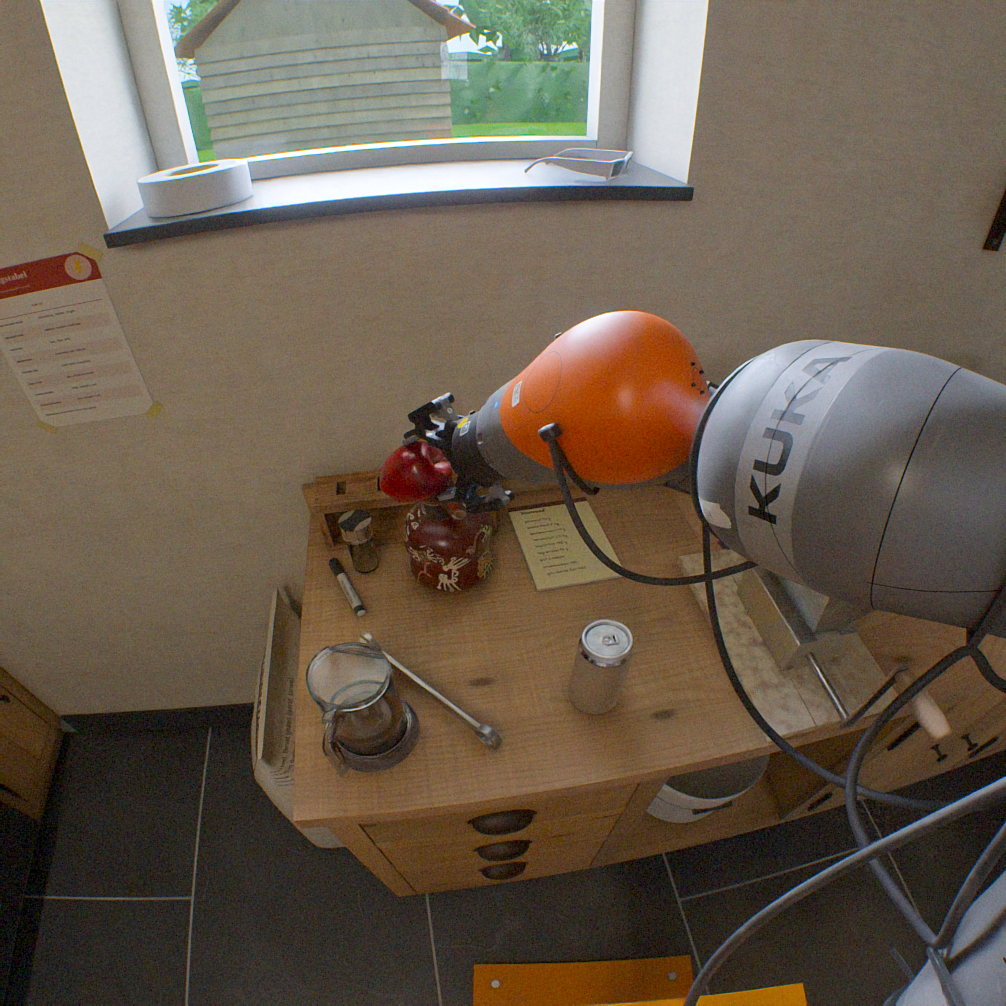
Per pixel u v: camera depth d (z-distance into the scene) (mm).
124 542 1090
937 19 598
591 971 1143
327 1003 1093
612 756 729
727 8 591
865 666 793
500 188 717
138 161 763
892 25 607
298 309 824
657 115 799
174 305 781
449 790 698
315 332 855
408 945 1205
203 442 960
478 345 917
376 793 694
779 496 244
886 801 232
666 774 731
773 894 1260
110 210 683
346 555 1013
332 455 1027
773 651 811
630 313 372
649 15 733
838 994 1055
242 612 1300
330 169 898
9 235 651
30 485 952
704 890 1285
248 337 841
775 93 678
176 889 1277
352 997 1107
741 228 826
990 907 158
